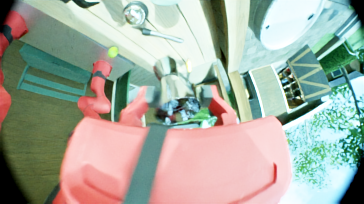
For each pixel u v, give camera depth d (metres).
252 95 2.934
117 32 0.259
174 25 0.309
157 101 0.077
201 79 2.978
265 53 1.680
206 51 0.503
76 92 0.881
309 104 1.099
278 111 1.872
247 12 0.156
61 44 0.169
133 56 0.434
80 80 0.912
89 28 0.174
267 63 2.220
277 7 0.146
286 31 0.254
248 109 0.472
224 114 0.064
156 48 0.424
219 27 0.404
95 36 0.222
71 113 0.735
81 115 0.914
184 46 0.445
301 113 1.279
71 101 0.777
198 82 3.192
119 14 0.191
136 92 3.147
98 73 0.437
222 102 0.073
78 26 0.136
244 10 0.153
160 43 0.397
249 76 2.802
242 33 0.246
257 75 2.515
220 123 0.065
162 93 0.078
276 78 2.093
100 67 0.455
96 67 0.440
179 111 0.107
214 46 0.462
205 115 6.595
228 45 0.321
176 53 0.492
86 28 0.166
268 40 0.381
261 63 2.220
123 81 1.450
